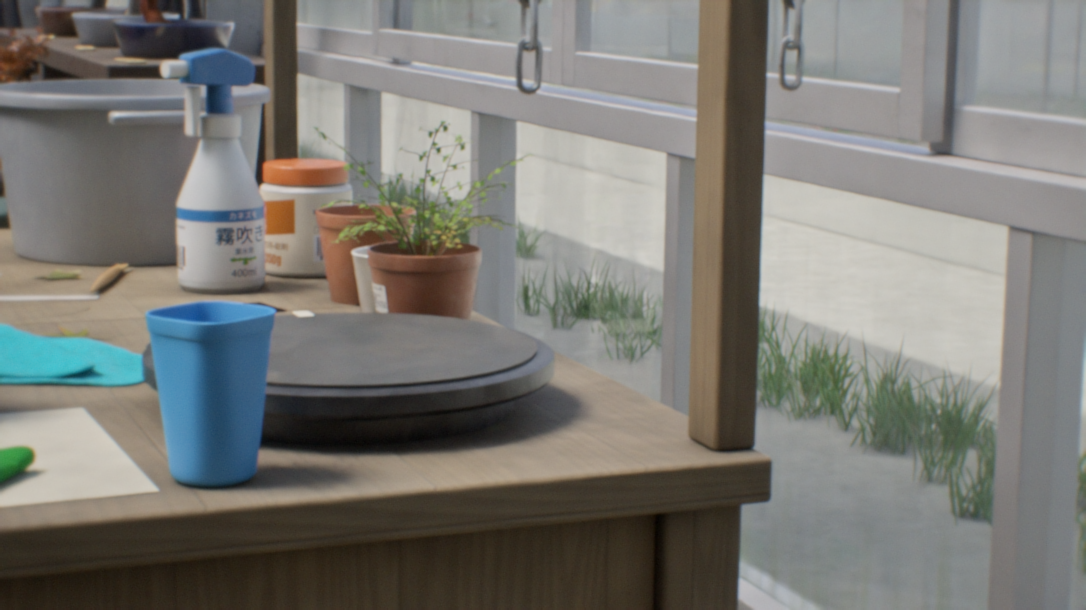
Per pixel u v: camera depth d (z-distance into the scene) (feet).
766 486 3.984
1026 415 4.816
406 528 3.706
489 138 8.379
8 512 3.513
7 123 6.370
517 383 4.116
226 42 8.000
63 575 3.577
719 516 4.030
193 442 3.654
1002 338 4.872
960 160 5.116
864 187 5.427
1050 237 4.756
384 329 4.561
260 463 3.878
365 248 5.477
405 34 9.223
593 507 3.845
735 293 3.960
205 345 3.595
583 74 7.259
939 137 5.194
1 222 8.039
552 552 3.939
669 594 4.017
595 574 3.983
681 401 6.692
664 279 6.693
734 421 4.007
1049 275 4.773
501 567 3.902
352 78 10.048
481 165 8.386
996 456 4.921
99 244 6.317
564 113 7.424
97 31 8.850
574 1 7.303
